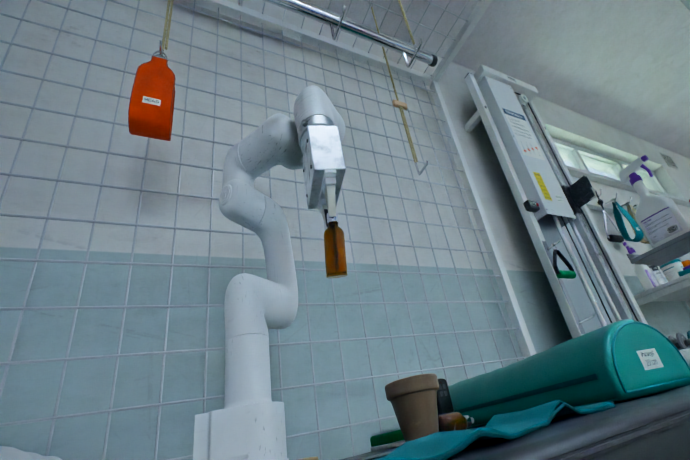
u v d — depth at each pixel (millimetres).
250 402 534
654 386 509
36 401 737
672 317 2165
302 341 1052
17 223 867
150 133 834
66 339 806
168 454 794
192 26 1354
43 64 1087
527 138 1921
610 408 424
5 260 767
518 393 656
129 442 773
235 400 536
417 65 2184
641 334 553
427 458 247
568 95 2921
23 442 702
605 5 2295
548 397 594
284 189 1282
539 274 1748
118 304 884
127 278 920
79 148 948
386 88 1903
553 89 2833
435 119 1984
